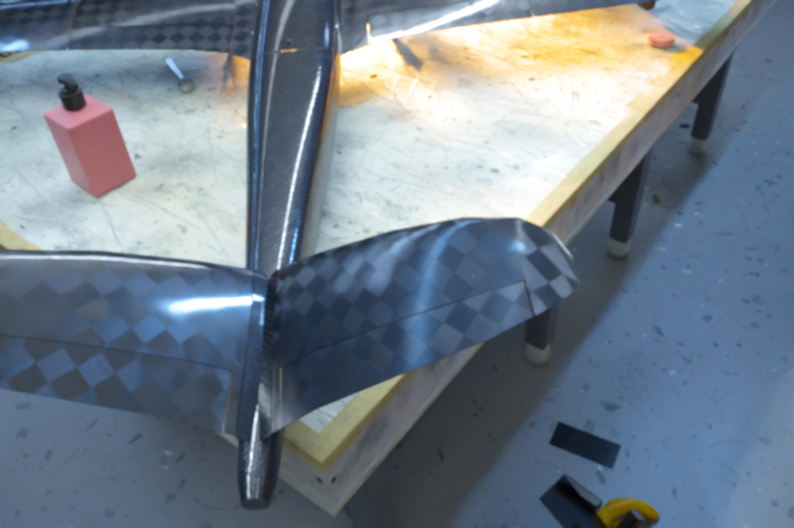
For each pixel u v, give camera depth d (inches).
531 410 69.62
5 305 23.27
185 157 46.12
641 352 74.45
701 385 70.81
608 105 48.41
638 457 65.03
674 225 89.94
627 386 71.21
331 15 46.76
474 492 63.24
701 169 98.87
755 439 65.80
